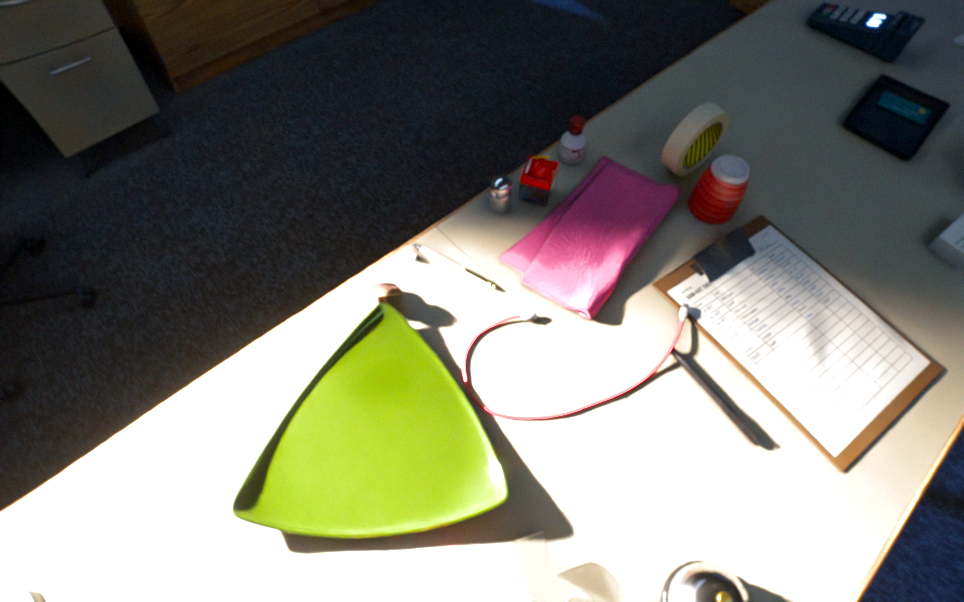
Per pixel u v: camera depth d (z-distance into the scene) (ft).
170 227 6.698
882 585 4.753
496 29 9.110
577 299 2.477
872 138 3.139
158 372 5.673
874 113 3.307
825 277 2.622
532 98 8.192
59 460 5.148
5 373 5.609
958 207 2.916
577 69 8.592
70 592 1.837
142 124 7.678
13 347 5.771
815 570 1.934
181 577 1.872
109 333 5.897
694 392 2.297
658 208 2.762
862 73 3.542
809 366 2.364
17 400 5.456
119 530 1.945
